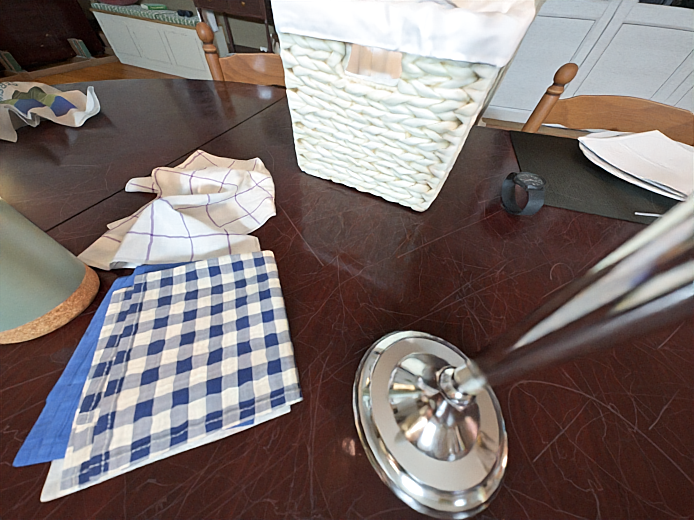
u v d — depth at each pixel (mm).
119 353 199
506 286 281
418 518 158
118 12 2766
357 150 338
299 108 339
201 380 189
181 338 209
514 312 260
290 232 319
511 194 389
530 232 347
